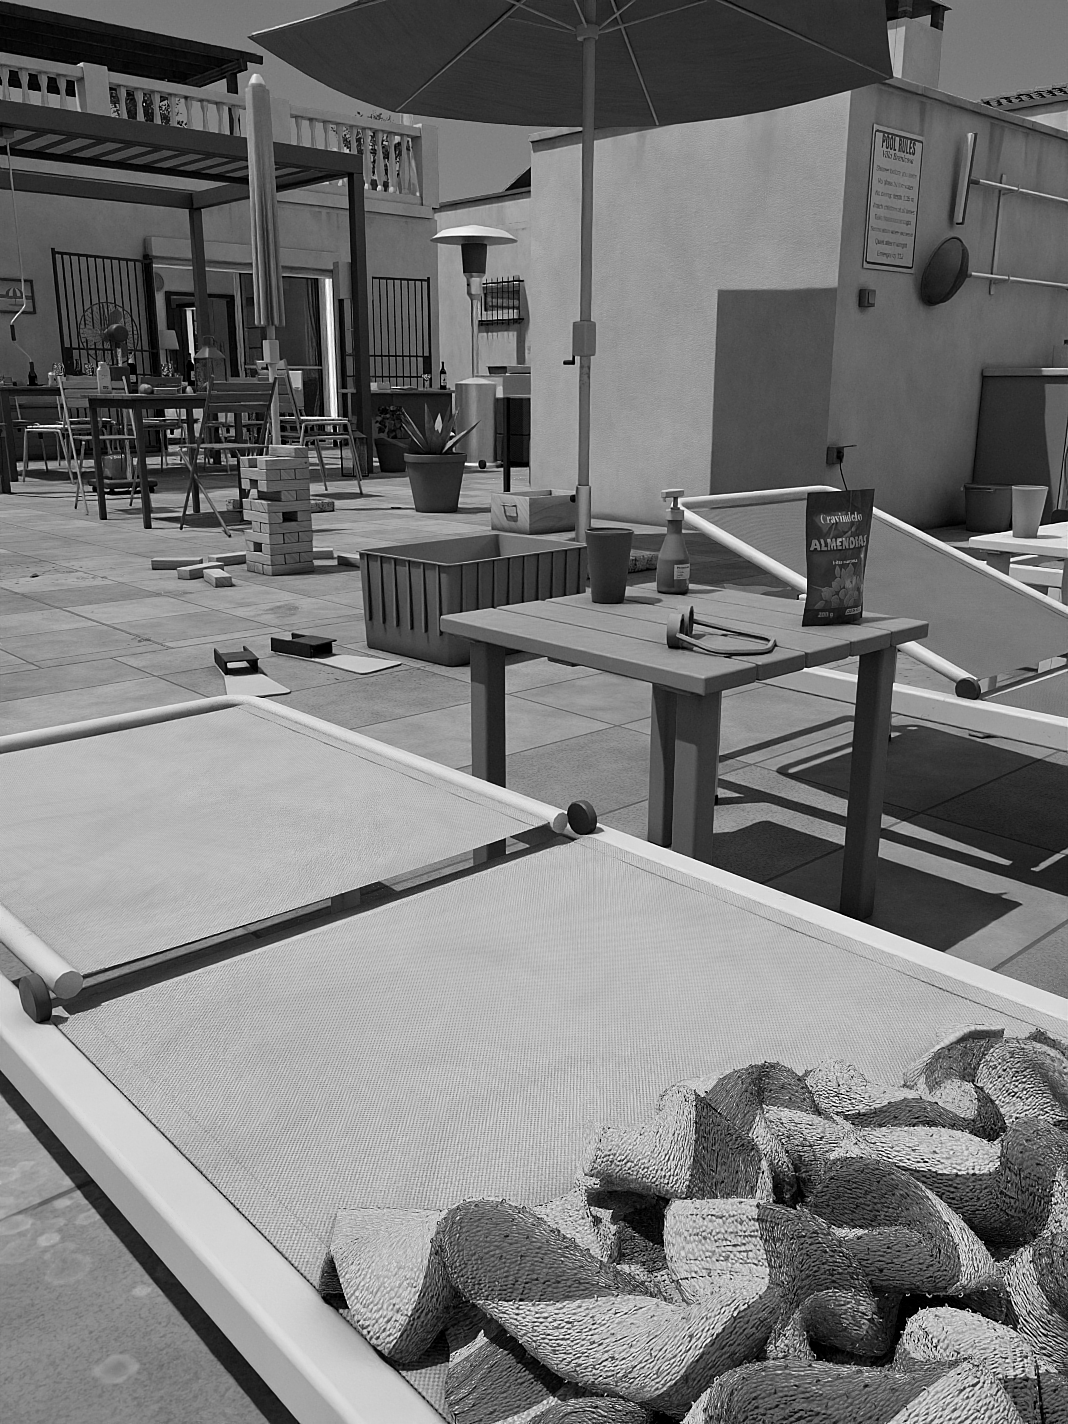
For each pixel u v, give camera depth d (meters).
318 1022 0.920
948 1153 0.621
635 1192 0.712
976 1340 0.520
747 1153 0.659
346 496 8.503
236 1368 0.976
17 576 4.947
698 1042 0.897
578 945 1.049
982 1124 0.688
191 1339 1.005
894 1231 0.567
